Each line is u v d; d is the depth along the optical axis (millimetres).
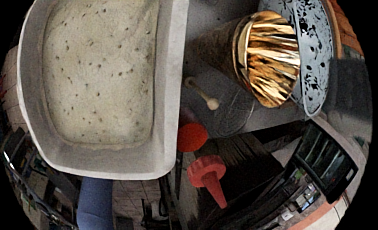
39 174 852
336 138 608
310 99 193
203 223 260
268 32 106
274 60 126
